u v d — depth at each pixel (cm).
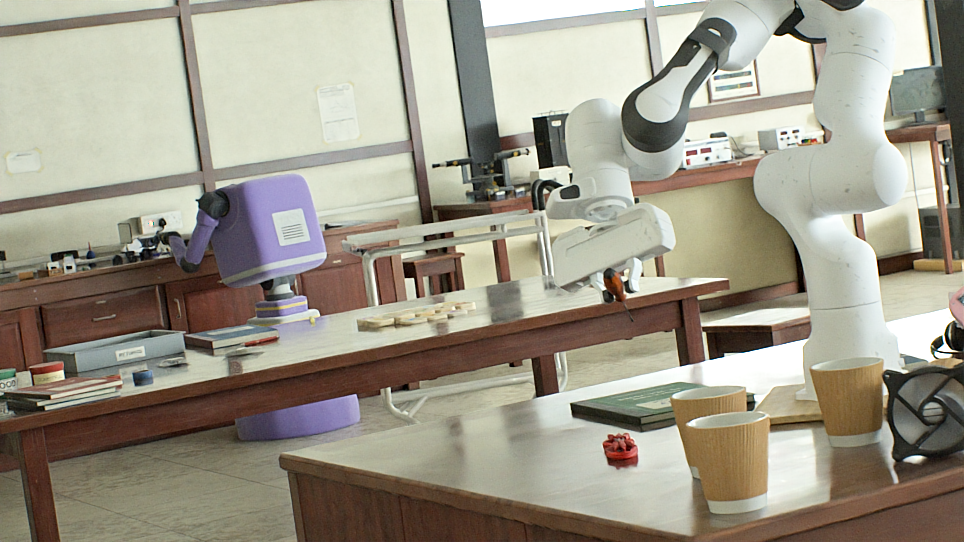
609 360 1127.6
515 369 1143.6
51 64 1104.3
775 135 1268.5
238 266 1018.0
